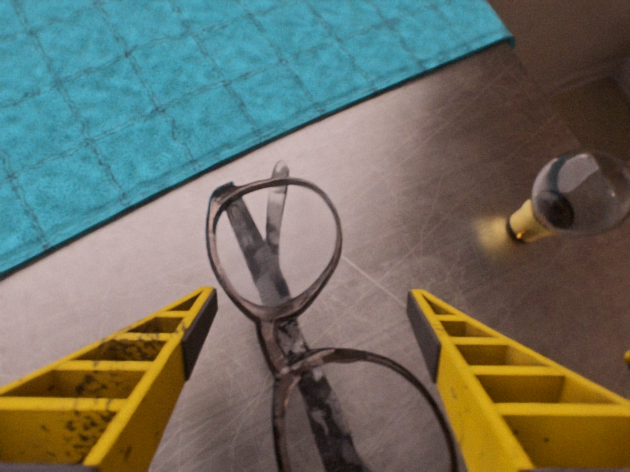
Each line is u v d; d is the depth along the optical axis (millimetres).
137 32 248
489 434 71
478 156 265
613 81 1546
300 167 243
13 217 205
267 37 269
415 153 259
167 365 88
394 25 290
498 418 72
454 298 228
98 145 225
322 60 269
